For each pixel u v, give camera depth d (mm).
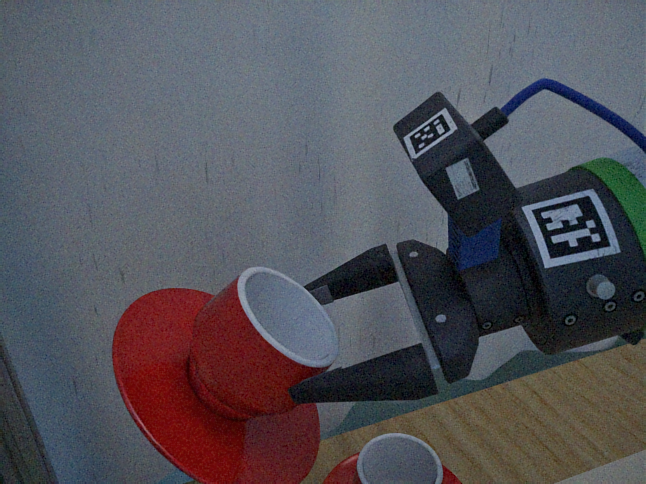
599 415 649
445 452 607
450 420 646
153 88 403
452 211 261
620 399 671
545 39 509
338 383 296
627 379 700
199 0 386
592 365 724
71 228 426
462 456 602
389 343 630
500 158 564
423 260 346
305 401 309
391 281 372
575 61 526
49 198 410
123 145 412
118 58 384
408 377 283
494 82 527
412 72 485
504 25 501
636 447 608
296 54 432
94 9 365
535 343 337
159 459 569
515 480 574
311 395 304
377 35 456
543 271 280
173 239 467
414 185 536
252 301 355
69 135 397
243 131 446
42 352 475
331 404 615
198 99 419
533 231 287
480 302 305
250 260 507
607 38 541
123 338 319
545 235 284
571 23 505
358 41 442
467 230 268
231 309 305
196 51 402
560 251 280
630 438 619
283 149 468
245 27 411
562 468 586
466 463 594
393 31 463
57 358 477
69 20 364
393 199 544
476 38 481
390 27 461
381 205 546
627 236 277
